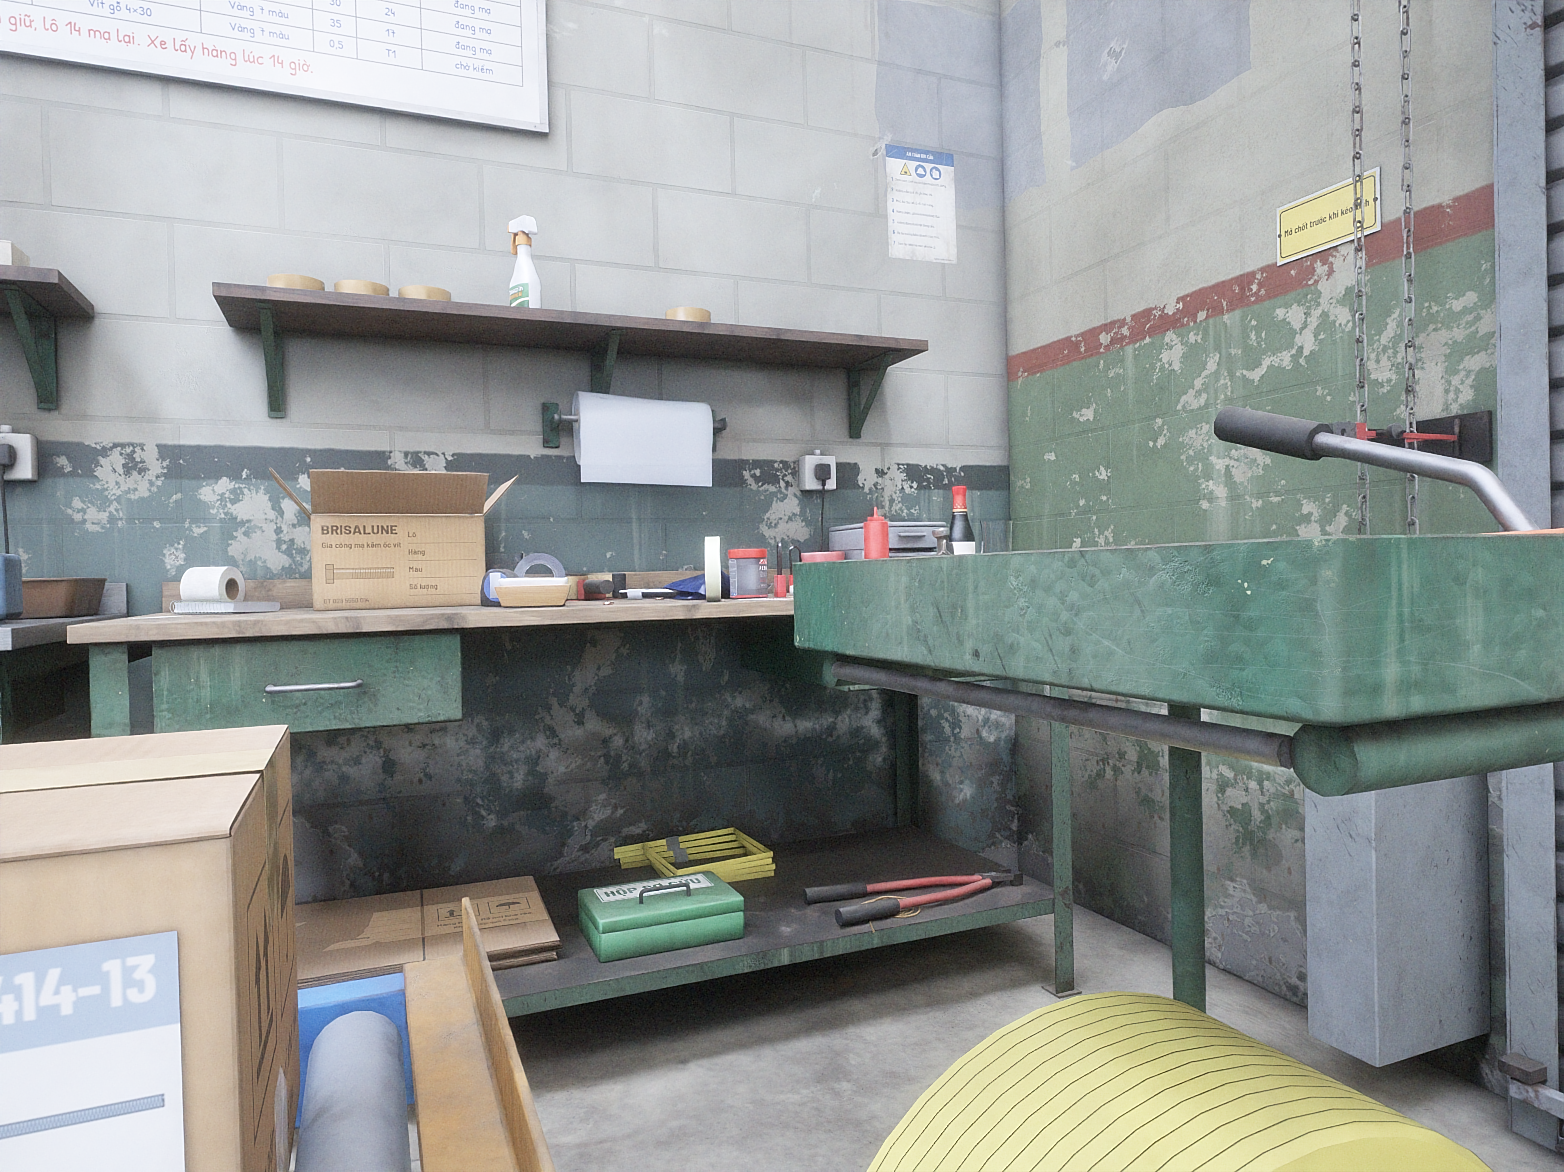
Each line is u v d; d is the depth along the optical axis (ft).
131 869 0.870
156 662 4.520
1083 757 8.125
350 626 4.770
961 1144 1.772
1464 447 5.205
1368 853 4.863
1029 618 1.444
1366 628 1.009
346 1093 1.558
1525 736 1.149
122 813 0.958
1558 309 4.645
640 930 5.642
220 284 5.823
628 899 5.908
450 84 7.026
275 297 5.936
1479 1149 4.707
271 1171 1.121
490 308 6.423
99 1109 0.857
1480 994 5.153
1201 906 2.607
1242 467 6.573
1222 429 2.317
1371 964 4.864
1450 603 1.060
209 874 0.894
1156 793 7.377
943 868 7.191
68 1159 0.848
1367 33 5.682
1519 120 4.698
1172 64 7.041
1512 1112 4.847
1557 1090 4.662
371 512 5.855
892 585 1.819
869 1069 5.602
